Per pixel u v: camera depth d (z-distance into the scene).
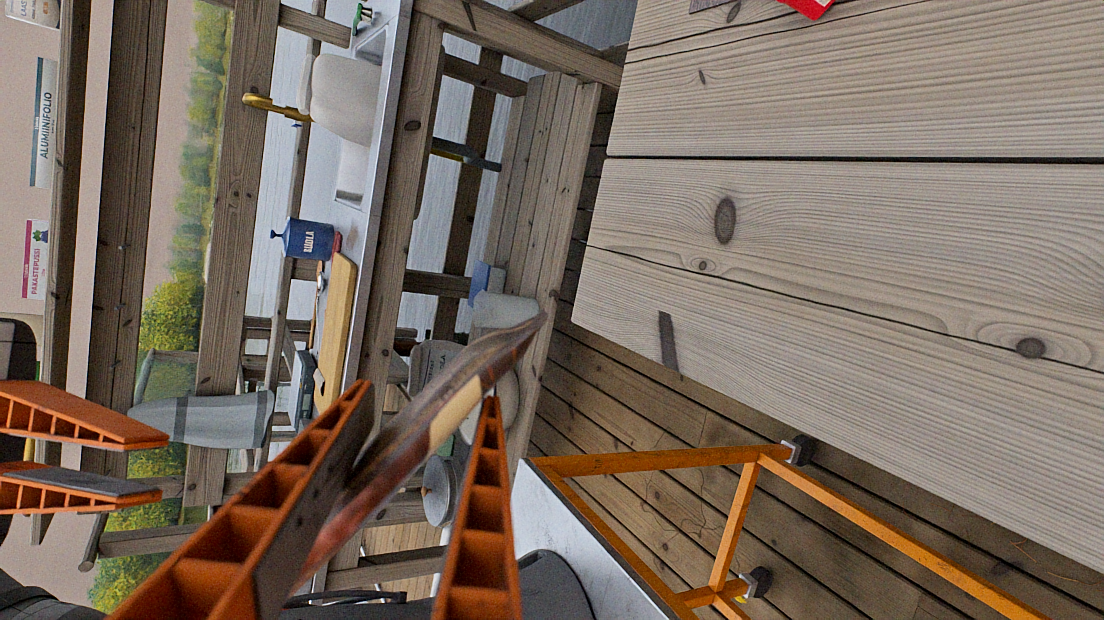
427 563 1.714
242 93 1.632
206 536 0.114
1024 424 0.326
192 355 4.127
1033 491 0.320
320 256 1.711
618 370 1.903
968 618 1.018
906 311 0.385
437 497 1.785
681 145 0.584
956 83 0.371
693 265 0.555
